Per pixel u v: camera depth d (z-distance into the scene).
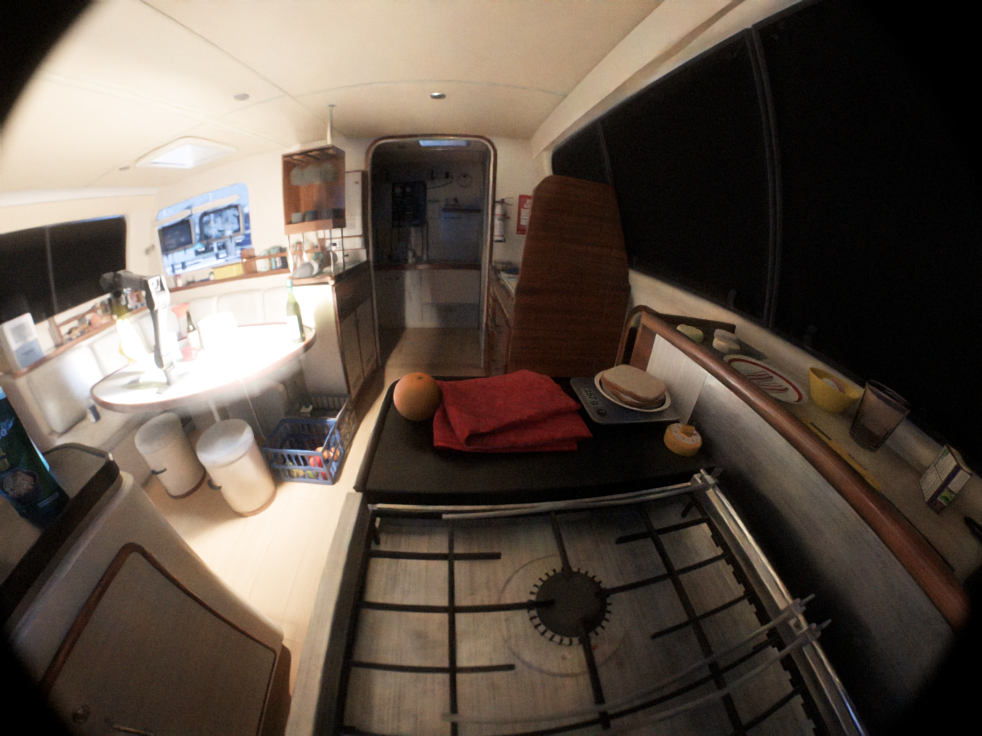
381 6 0.436
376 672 0.187
